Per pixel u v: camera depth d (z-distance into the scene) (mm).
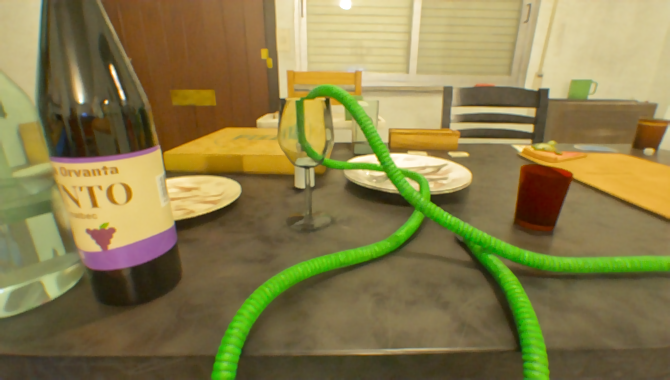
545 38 1774
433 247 373
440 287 301
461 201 515
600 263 314
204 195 513
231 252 356
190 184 545
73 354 222
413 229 386
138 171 245
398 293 292
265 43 1739
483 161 770
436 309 272
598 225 434
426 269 330
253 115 1870
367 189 565
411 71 1827
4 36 1499
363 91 1843
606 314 268
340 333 245
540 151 810
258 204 492
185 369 228
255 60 1767
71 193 230
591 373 243
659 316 266
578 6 1723
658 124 890
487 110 1903
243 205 488
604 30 1769
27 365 223
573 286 304
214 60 1759
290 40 1737
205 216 447
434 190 486
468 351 231
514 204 505
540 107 1282
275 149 671
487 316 264
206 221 432
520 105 1292
